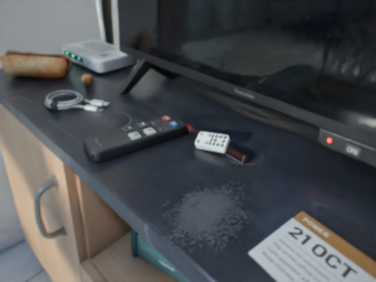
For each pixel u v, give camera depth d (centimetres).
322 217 34.2
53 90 61.7
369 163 38.3
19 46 78.1
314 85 40.2
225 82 50.6
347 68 36.7
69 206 51.1
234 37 46.7
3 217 90.4
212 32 49.4
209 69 52.2
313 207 35.6
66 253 61.6
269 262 28.2
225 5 46.2
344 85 37.6
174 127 47.1
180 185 37.7
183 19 53.0
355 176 41.6
